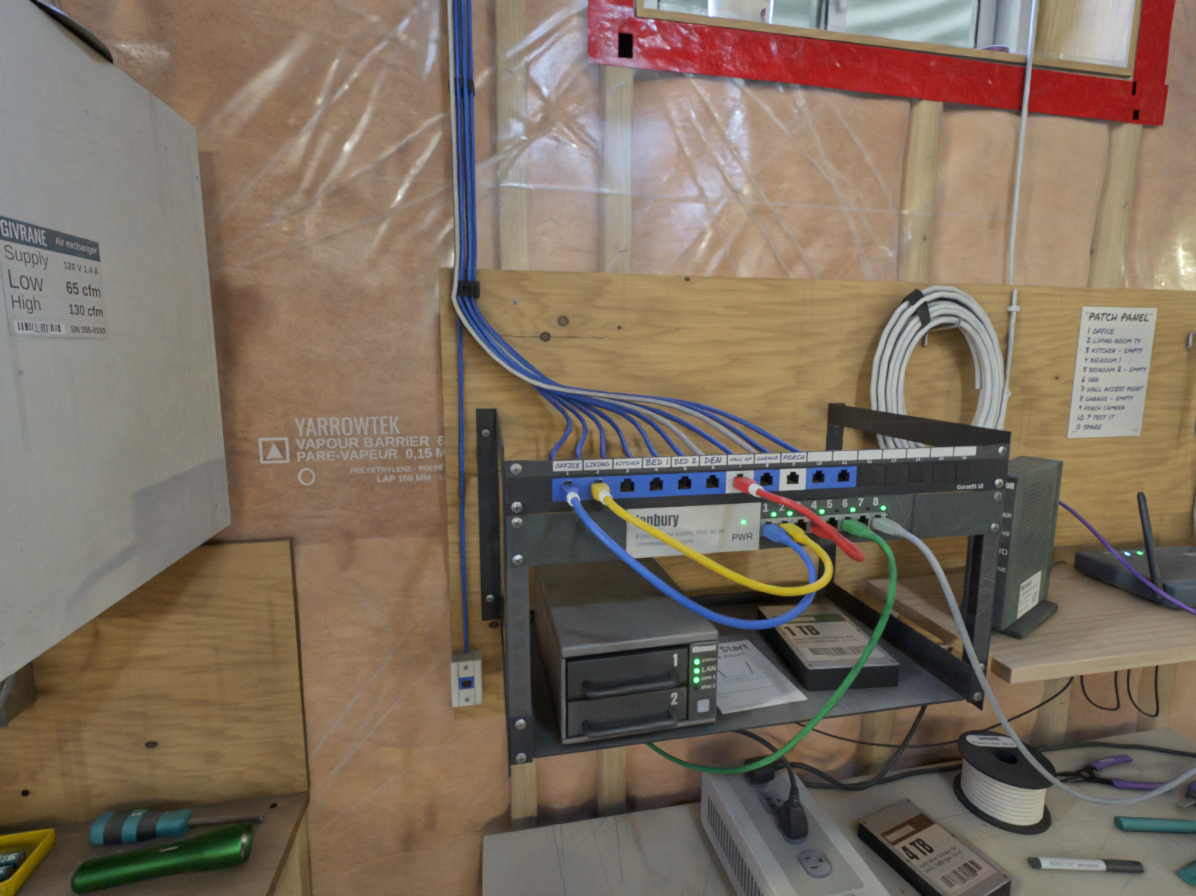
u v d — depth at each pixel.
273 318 0.713
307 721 0.777
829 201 0.821
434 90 0.706
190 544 0.586
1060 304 0.905
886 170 0.841
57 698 0.701
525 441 0.768
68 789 0.717
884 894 0.631
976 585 0.597
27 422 0.382
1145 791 0.902
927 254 0.869
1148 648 0.669
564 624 0.542
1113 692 1.068
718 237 0.798
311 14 0.679
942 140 0.870
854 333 0.841
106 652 0.704
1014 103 0.860
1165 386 0.969
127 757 0.726
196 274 0.612
